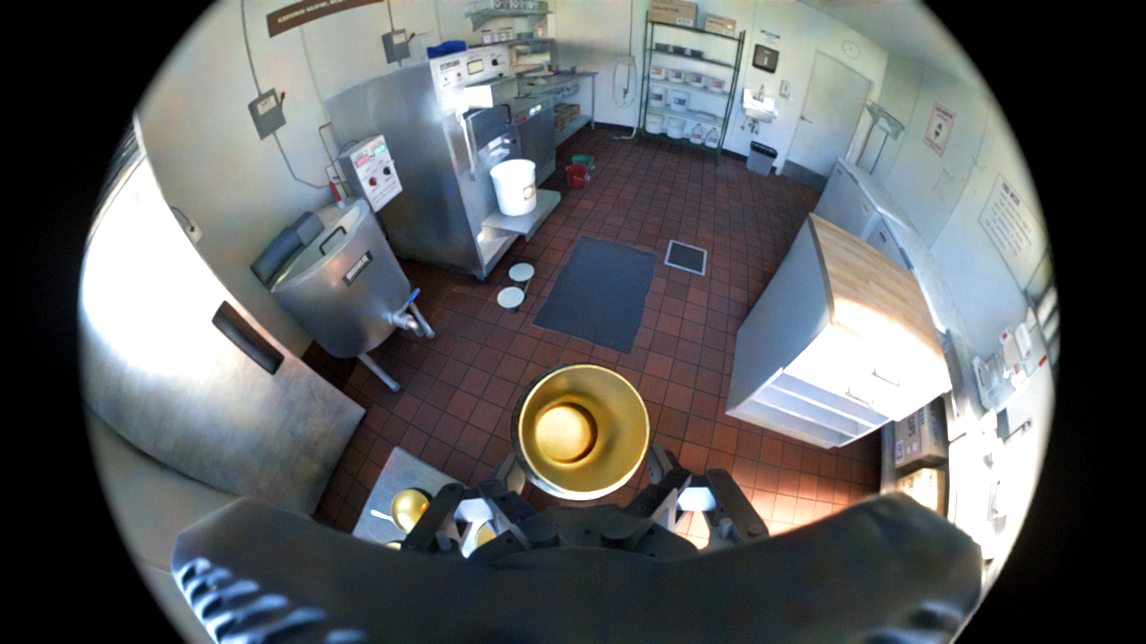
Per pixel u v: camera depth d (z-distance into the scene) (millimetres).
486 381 1612
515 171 1614
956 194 690
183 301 370
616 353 1692
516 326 1807
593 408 237
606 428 228
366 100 974
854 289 729
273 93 651
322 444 1097
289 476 893
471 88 1027
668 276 2015
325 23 637
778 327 1116
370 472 1309
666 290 1943
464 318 1852
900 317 663
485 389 1586
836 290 723
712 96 2734
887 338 617
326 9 554
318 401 1052
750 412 1324
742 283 1982
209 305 479
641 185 2721
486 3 1427
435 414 1505
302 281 799
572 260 2098
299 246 863
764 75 2169
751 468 1291
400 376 1631
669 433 1429
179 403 368
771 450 1330
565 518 111
